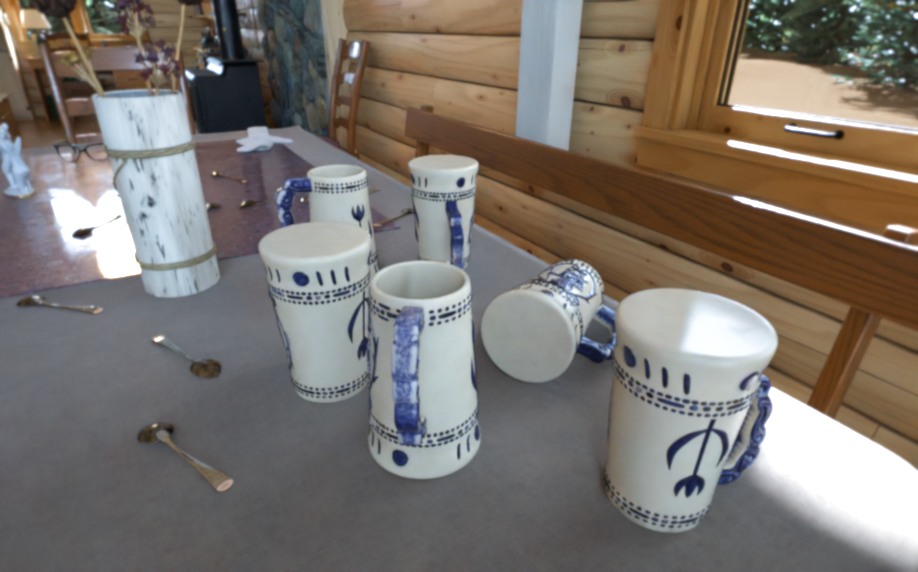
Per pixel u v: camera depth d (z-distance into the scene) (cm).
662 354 34.9
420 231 84.5
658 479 39.8
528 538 41.7
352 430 52.7
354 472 47.8
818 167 109.4
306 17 365.5
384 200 122.0
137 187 70.9
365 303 54.5
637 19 144.6
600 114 164.3
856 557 39.8
